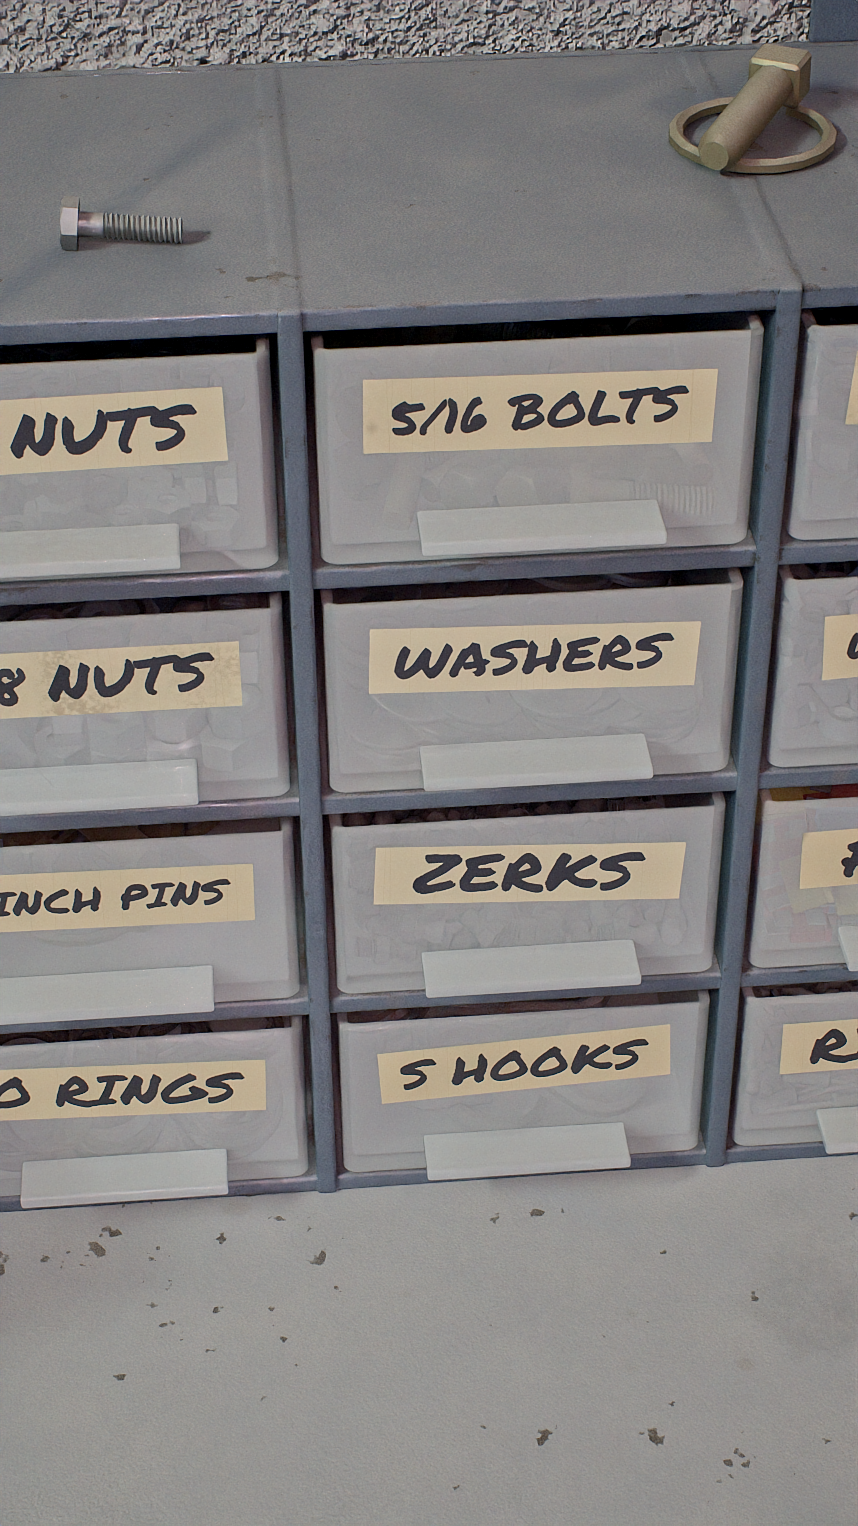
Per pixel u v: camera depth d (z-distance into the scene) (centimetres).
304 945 75.1
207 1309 74.4
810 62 67.9
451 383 61.5
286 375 61.0
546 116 68.9
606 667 66.9
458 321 60.7
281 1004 73.2
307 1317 74.1
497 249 62.6
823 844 71.1
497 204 64.6
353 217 64.0
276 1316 74.1
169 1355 73.0
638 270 61.6
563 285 61.1
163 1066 74.0
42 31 71.1
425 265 61.9
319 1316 74.1
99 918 70.5
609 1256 75.9
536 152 67.0
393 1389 72.0
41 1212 77.4
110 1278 75.3
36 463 61.8
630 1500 69.0
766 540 65.0
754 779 69.6
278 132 68.1
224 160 66.8
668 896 71.8
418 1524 68.5
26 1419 71.3
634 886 71.5
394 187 65.4
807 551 65.4
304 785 68.4
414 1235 76.6
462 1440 70.6
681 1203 77.5
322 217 64.1
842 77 70.8
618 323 71.9
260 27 71.6
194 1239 76.5
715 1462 70.0
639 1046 75.2
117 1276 75.4
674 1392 71.9
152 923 70.8
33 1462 70.1
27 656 65.1
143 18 71.1
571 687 67.2
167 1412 71.4
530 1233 76.6
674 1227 76.7
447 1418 71.2
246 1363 72.8
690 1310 74.2
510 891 71.2
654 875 71.3
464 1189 78.0
